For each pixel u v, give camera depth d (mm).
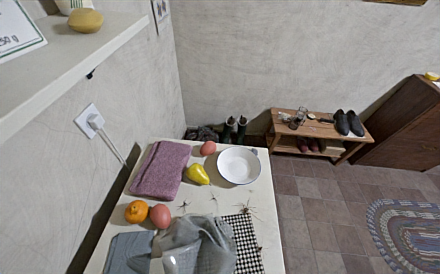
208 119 1818
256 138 1912
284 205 1424
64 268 480
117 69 622
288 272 1127
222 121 1823
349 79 1334
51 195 419
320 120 1469
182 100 1645
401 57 1178
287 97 1515
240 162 685
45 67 226
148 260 455
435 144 1390
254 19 1079
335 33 1100
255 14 1058
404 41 1102
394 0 942
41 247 407
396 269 1168
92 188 557
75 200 493
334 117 1512
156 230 512
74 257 512
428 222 1396
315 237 1276
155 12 853
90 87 505
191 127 1925
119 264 446
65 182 454
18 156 341
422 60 1181
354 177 1647
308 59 1242
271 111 1552
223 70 1367
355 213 1414
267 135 1751
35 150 372
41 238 405
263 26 1104
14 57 237
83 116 479
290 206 1422
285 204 1430
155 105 1005
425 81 1162
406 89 1282
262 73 1358
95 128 512
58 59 242
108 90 585
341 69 1279
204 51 1262
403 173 1712
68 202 470
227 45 1215
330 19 1045
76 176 488
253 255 483
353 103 1504
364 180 1630
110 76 588
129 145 760
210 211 557
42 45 266
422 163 1597
